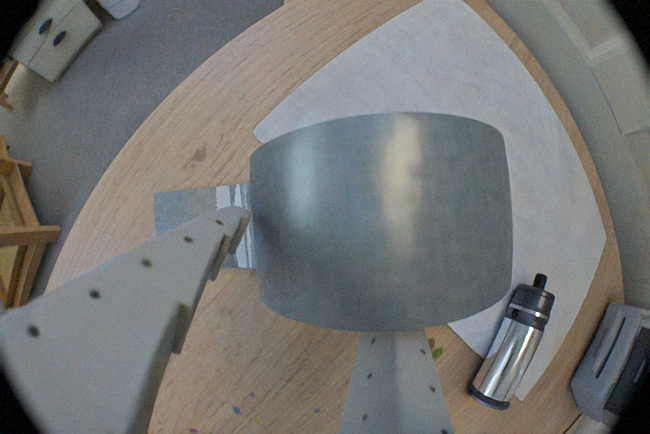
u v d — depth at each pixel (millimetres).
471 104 136
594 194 163
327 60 124
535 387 151
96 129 868
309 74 123
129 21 871
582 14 98
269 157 55
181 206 113
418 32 132
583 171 158
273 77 120
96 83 856
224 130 117
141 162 110
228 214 54
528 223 143
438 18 135
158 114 112
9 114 698
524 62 148
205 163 116
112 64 869
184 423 111
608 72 114
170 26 915
